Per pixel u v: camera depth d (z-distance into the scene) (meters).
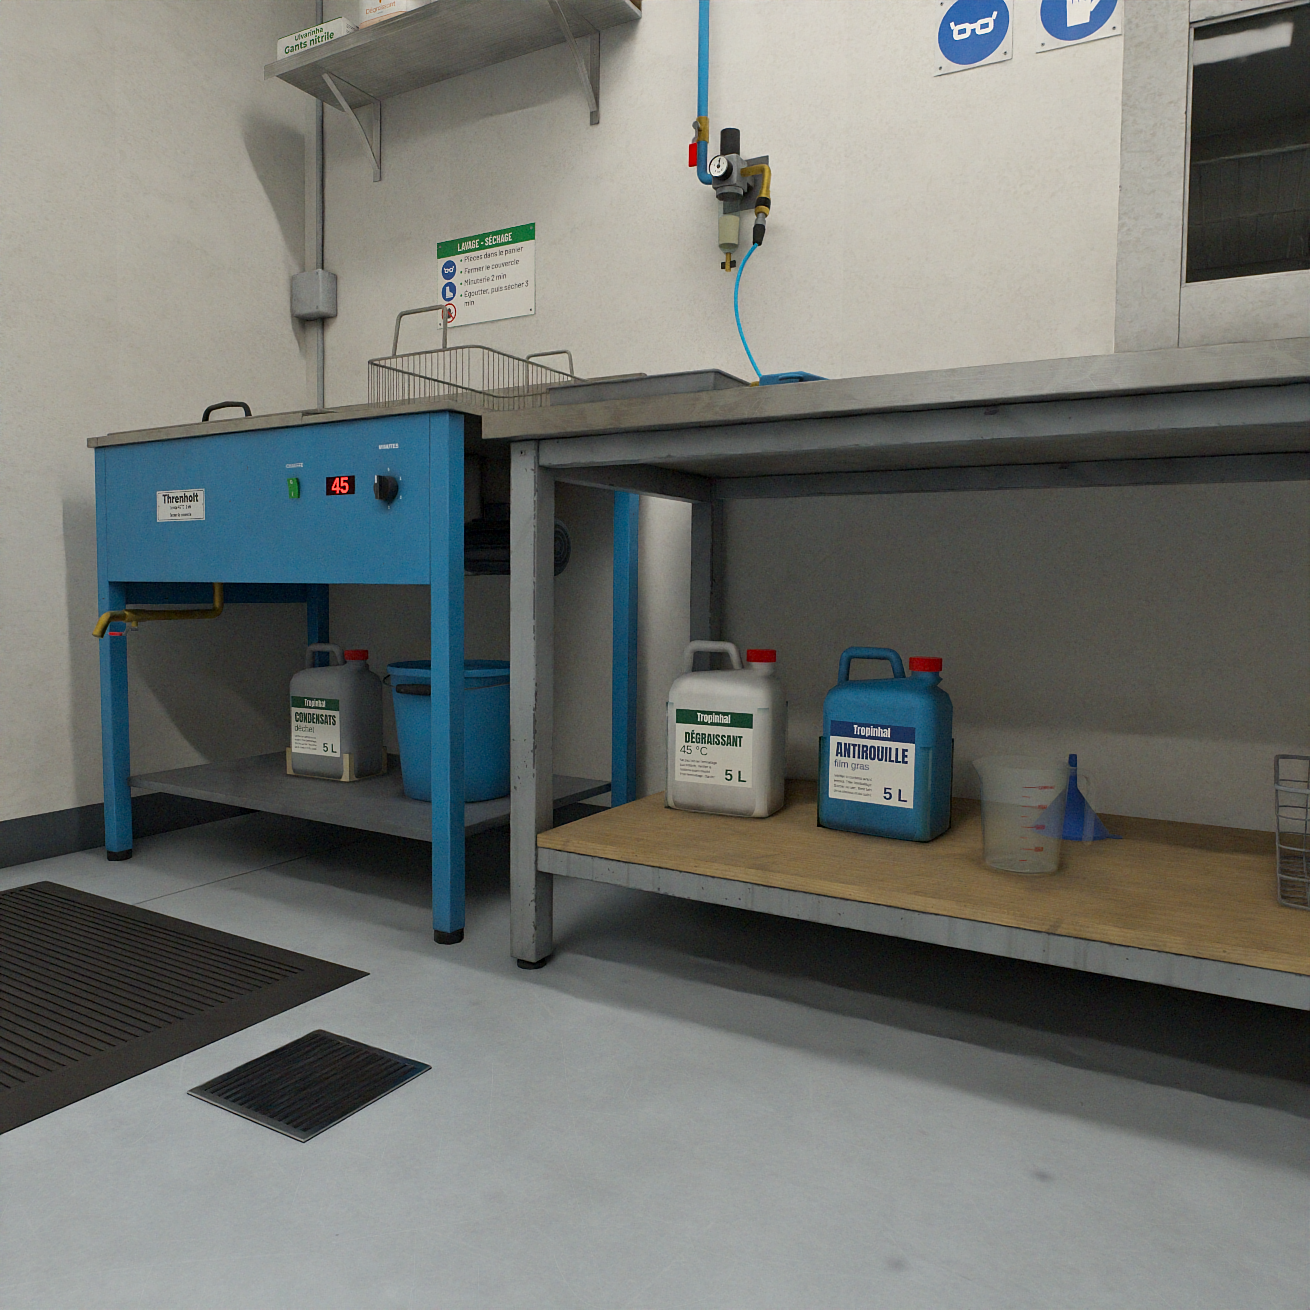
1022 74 1.763
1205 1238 0.923
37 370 2.089
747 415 1.296
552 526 1.547
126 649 2.136
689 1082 1.217
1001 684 1.843
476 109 2.365
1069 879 1.328
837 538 1.984
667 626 2.186
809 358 1.991
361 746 2.143
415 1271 0.871
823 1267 0.883
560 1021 1.385
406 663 2.083
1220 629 1.661
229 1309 0.819
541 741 1.548
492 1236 0.921
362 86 2.435
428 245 2.461
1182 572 1.685
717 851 1.453
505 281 2.347
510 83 2.312
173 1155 1.042
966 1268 0.883
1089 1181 1.015
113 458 2.060
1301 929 1.133
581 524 2.283
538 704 1.537
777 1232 0.932
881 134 1.894
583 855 1.507
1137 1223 0.946
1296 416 1.028
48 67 2.072
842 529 1.978
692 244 2.104
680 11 2.087
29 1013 1.350
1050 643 1.797
